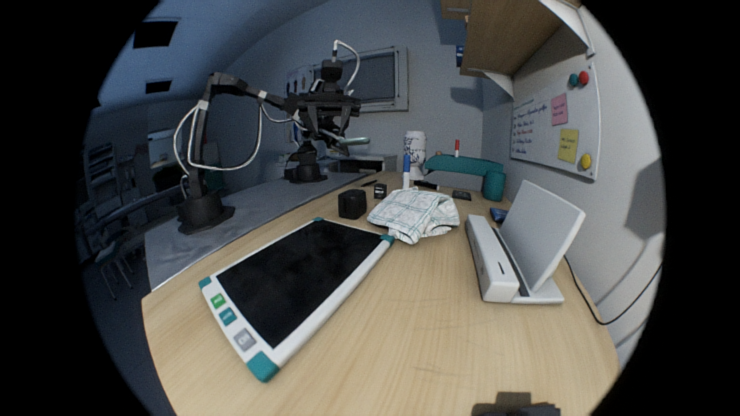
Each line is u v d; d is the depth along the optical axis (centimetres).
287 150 187.9
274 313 14.1
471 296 17.6
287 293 16.9
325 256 23.8
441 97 112.0
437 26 85.1
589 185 15.3
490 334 12.3
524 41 20.3
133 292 48.3
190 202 32.1
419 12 83.1
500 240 26.7
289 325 13.2
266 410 6.0
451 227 35.0
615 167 7.9
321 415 6.8
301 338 12.2
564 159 22.5
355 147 155.5
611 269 7.9
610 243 9.1
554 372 5.4
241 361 9.4
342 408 7.5
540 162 34.0
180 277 16.4
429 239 30.7
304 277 19.6
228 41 114.0
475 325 13.8
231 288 16.0
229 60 162.6
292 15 111.1
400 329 14.7
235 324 11.8
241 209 48.4
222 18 65.6
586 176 15.6
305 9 105.4
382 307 17.4
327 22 111.6
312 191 66.2
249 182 242.1
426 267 23.5
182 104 211.3
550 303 12.7
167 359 5.1
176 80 125.2
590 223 14.9
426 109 120.4
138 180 148.5
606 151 9.5
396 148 141.8
